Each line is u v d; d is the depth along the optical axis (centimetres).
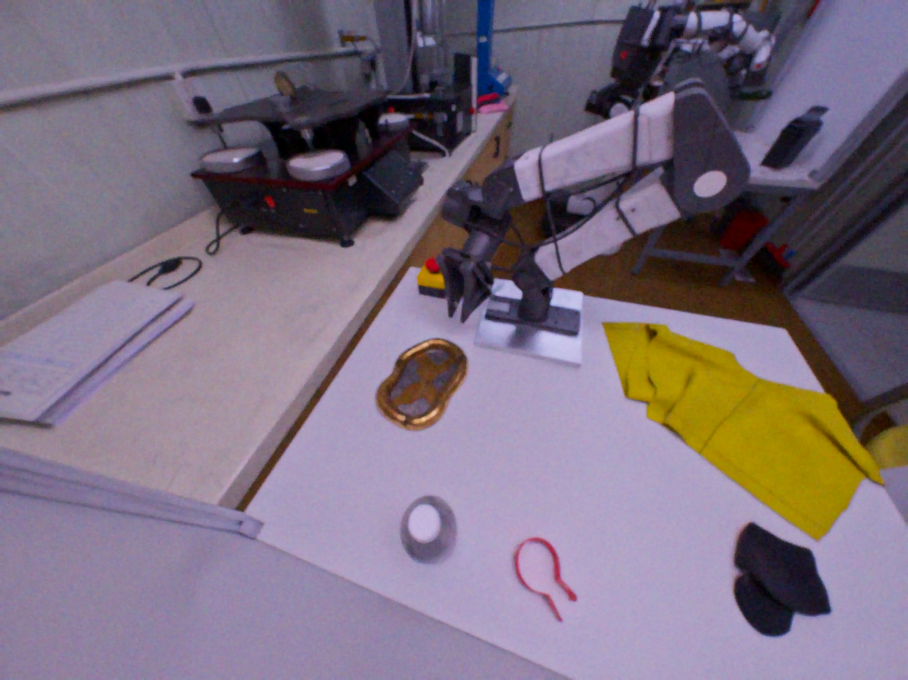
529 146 262.4
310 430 46.6
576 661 29.2
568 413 47.5
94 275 67.3
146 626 10.3
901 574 32.9
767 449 42.5
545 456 43.0
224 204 80.4
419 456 43.4
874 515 36.8
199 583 16.1
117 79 64.6
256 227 90.3
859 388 144.3
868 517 36.7
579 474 41.2
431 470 42.1
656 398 47.0
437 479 41.2
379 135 93.1
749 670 28.5
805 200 176.3
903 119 143.7
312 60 116.1
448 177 114.1
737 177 28.6
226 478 40.4
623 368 52.9
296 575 26.7
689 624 30.8
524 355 55.3
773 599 31.6
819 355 158.8
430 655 19.4
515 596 32.7
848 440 41.4
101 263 69.2
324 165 68.0
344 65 133.5
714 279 205.7
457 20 214.5
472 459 43.0
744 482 39.6
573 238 42.9
